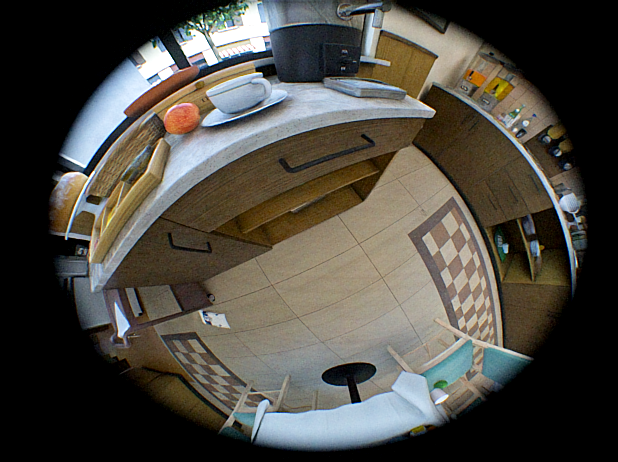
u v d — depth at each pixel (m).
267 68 0.247
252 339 0.699
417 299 0.784
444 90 0.393
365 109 0.150
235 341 0.676
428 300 0.770
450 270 0.831
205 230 0.271
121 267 0.117
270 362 0.614
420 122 0.233
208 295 0.750
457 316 0.666
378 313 0.775
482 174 0.625
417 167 1.124
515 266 0.541
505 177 0.419
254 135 0.131
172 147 0.142
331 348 0.684
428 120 0.776
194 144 0.134
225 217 0.277
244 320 0.757
